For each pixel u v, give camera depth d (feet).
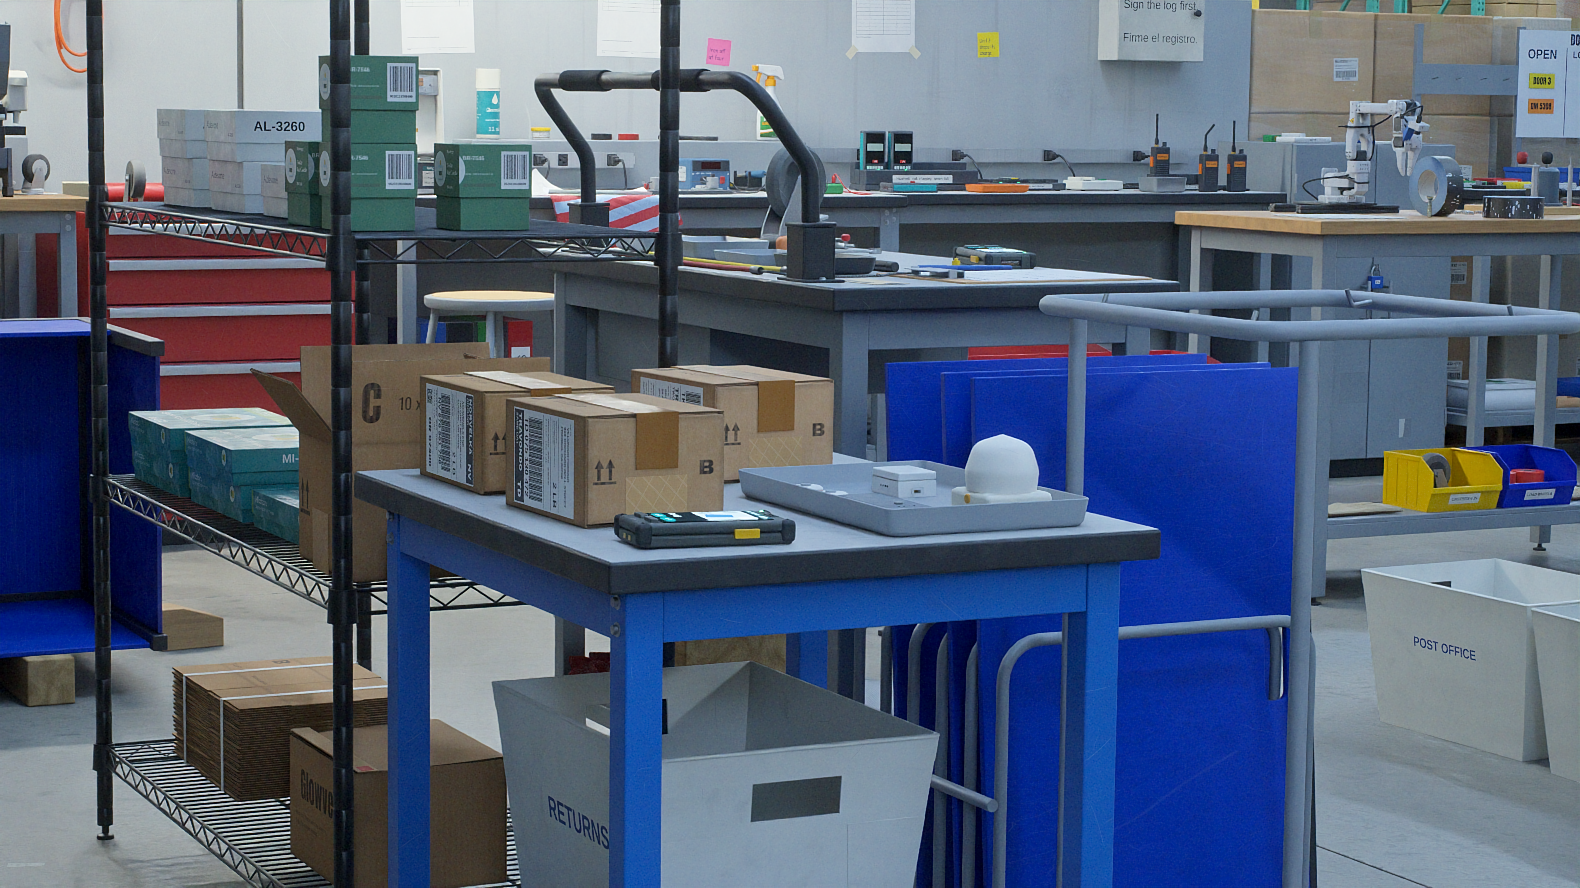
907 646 13.016
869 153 29.119
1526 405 32.157
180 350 25.335
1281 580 12.987
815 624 9.834
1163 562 12.717
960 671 12.571
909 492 10.907
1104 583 10.309
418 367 11.976
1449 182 23.877
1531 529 26.378
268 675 14.986
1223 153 31.680
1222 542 12.848
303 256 12.100
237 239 25.450
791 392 11.410
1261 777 12.958
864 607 9.909
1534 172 24.795
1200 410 12.787
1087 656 10.312
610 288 15.631
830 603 9.851
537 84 15.552
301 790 13.073
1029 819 12.446
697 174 28.169
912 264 15.181
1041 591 10.207
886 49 30.238
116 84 26.849
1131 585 12.648
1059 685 12.500
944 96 30.592
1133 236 31.781
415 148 12.211
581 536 9.921
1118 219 29.634
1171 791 12.755
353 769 12.435
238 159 13.831
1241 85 32.182
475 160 12.327
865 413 13.409
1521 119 33.551
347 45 11.587
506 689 11.250
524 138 28.624
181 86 27.110
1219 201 30.014
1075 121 31.313
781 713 11.597
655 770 9.625
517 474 10.559
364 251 15.748
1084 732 10.343
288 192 12.766
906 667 13.015
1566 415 32.171
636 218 26.284
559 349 16.270
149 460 14.921
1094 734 10.358
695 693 11.758
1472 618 17.977
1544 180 25.097
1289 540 13.002
